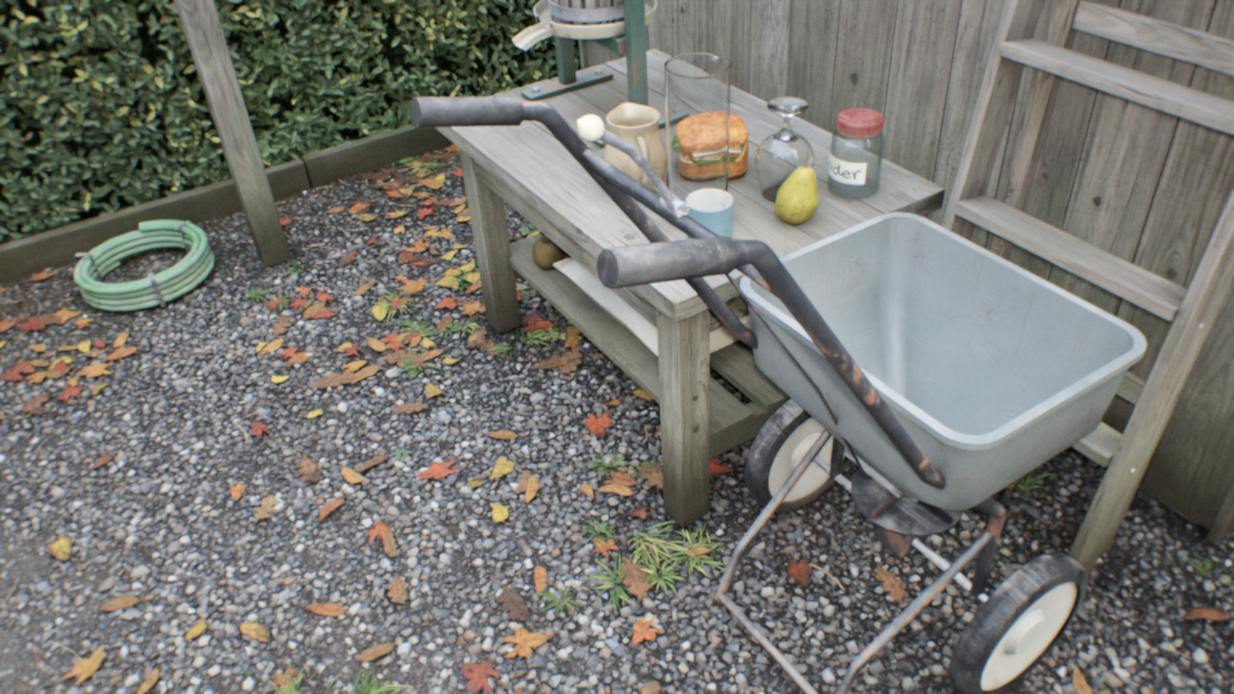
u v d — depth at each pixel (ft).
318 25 8.888
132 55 8.215
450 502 5.860
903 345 4.837
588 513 5.711
